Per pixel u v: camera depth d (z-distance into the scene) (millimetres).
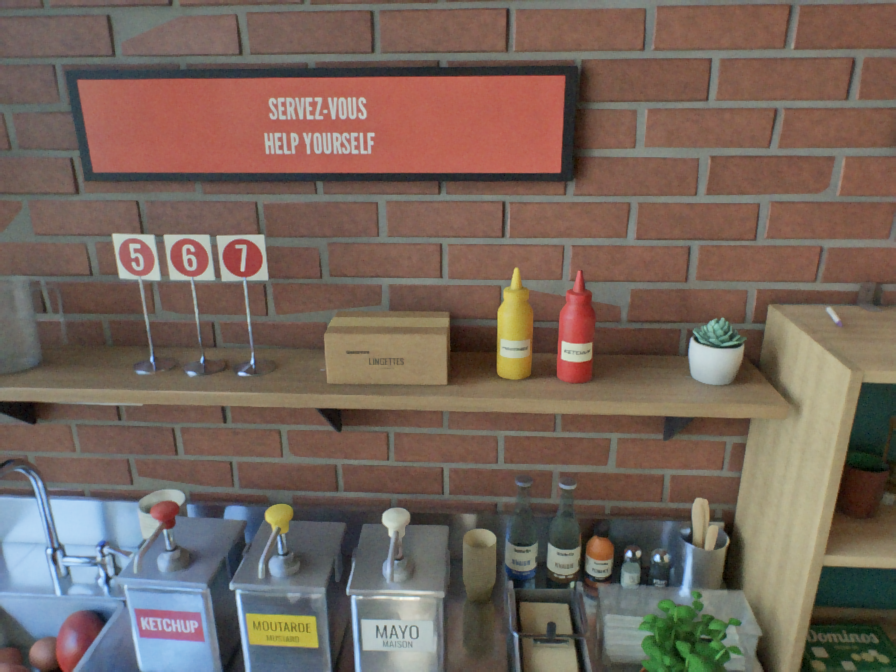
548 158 1147
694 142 1140
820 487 1016
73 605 1324
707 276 1213
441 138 1148
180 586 1077
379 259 1242
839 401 965
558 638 1140
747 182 1154
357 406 1118
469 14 1095
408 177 1174
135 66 1158
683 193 1167
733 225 1180
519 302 1126
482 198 1196
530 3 1087
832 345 1026
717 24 1075
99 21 1136
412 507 1410
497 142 1144
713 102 1118
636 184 1167
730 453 1329
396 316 1198
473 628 1247
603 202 1183
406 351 1124
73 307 1316
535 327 1269
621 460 1346
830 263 1191
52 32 1147
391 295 1264
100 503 1440
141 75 1146
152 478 1439
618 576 1374
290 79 1132
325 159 1172
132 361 1254
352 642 1218
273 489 1425
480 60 1118
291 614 1086
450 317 1269
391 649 1095
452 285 1252
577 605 1212
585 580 1355
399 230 1222
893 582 1388
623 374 1181
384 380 1143
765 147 1135
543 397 1099
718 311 1232
